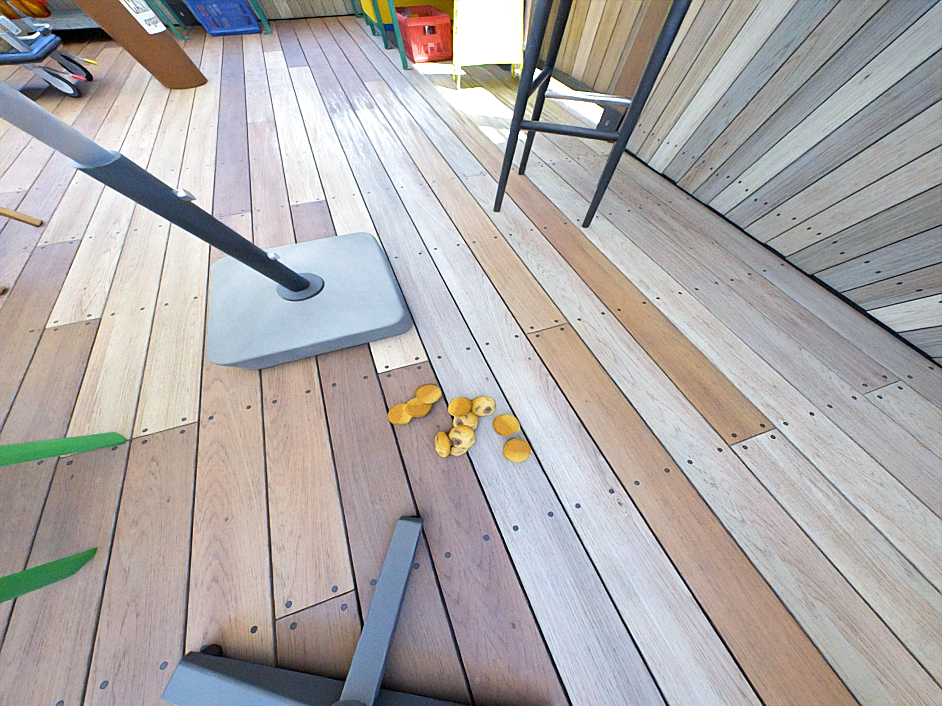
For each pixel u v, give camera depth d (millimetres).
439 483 407
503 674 309
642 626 330
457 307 596
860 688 305
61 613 332
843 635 327
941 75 391
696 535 376
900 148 447
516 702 299
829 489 407
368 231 702
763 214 651
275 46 1494
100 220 717
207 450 429
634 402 473
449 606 338
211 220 323
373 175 837
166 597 340
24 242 673
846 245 550
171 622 329
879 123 454
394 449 431
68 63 1145
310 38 1576
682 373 502
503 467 419
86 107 1076
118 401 468
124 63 1339
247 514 386
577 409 466
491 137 969
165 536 372
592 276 626
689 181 773
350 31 1655
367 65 1346
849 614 336
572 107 1106
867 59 440
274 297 499
